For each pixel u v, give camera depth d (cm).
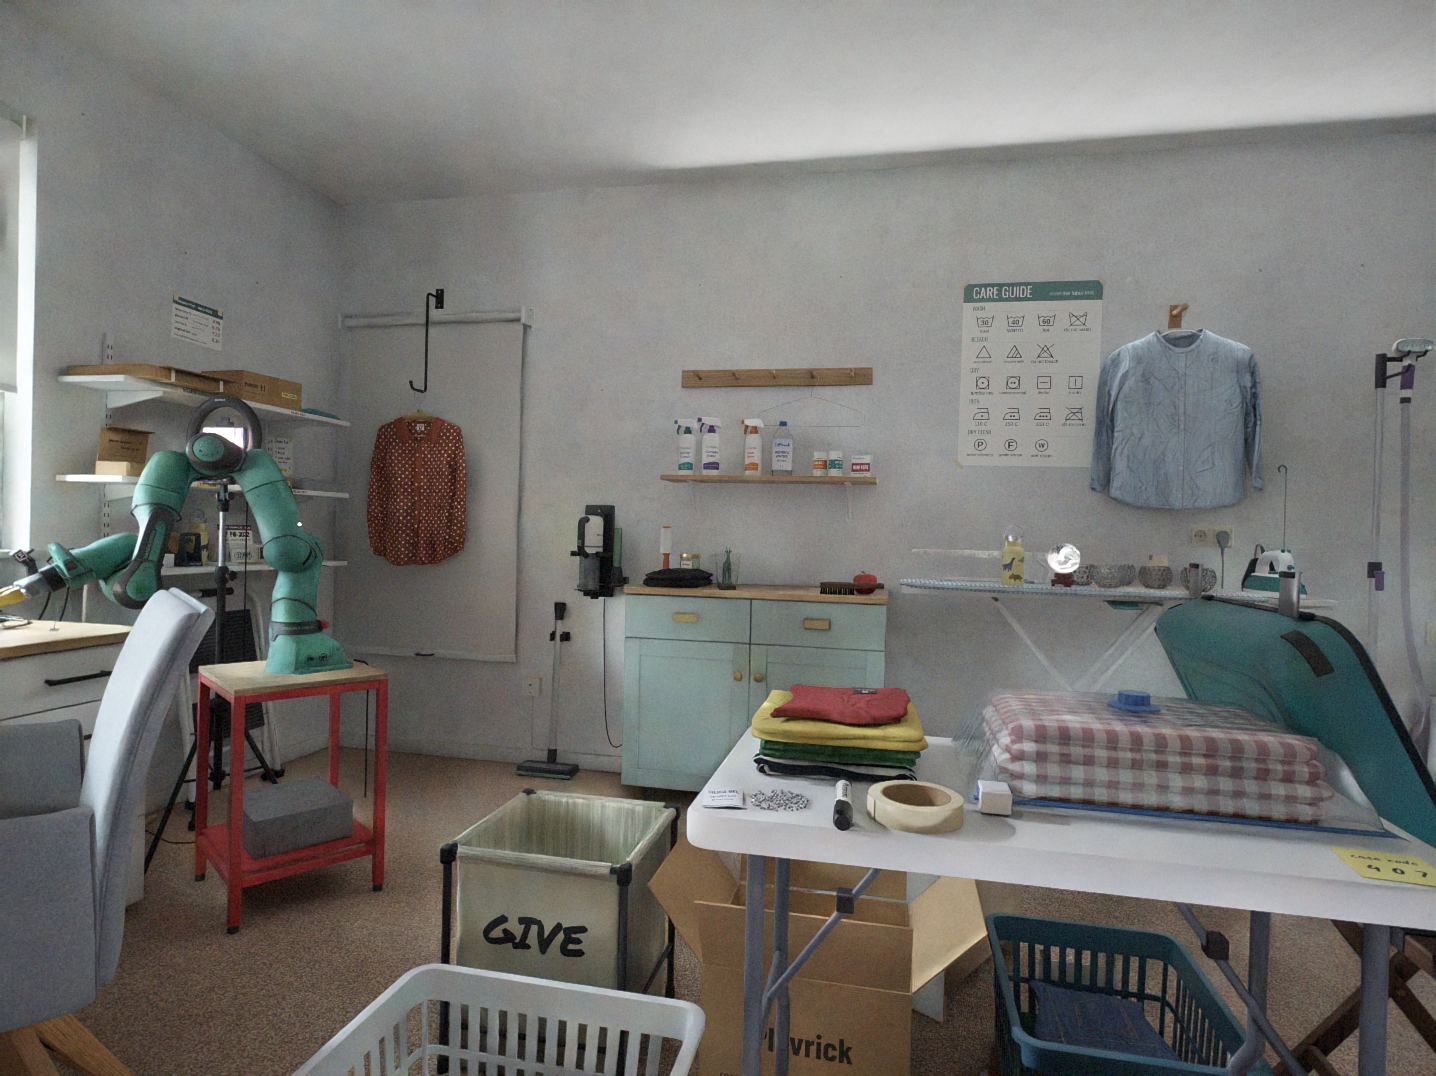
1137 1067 117.1
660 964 162.7
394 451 335.4
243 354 305.7
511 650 337.1
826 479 294.3
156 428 270.5
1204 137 278.1
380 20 225.2
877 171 308.5
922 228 305.0
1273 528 280.1
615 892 140.9
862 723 97.4
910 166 305.6
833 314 312.1
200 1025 158.2
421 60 244.2
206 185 287.4
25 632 189.8
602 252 332.1
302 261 334.5
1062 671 294.6
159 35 234.9
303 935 193.6
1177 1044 160.3
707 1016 136.4
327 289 349.6
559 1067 129.0
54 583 187.7
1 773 126.8
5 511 233.4
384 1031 124.7
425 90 261.0
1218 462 273.8
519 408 336.2
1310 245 277.5
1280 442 279.6
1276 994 179.1
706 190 322.7
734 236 320.3
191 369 283.3
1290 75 240.2
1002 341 298.8
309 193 337.4
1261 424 268.7
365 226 355.4
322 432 349.0
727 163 307.1
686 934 138.7
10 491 233.0
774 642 274.5
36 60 230.0
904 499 306.5
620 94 260.3
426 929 198.0
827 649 270.7
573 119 277.0
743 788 94.0
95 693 190.3
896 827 81.9
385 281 353.3
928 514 304.6
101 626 203.5
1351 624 275.1
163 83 260.9
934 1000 166.2
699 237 323.3
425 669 349.4
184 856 237.1
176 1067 146.0
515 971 145.3
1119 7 211.7
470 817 274.8
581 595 334.2
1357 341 274.6
